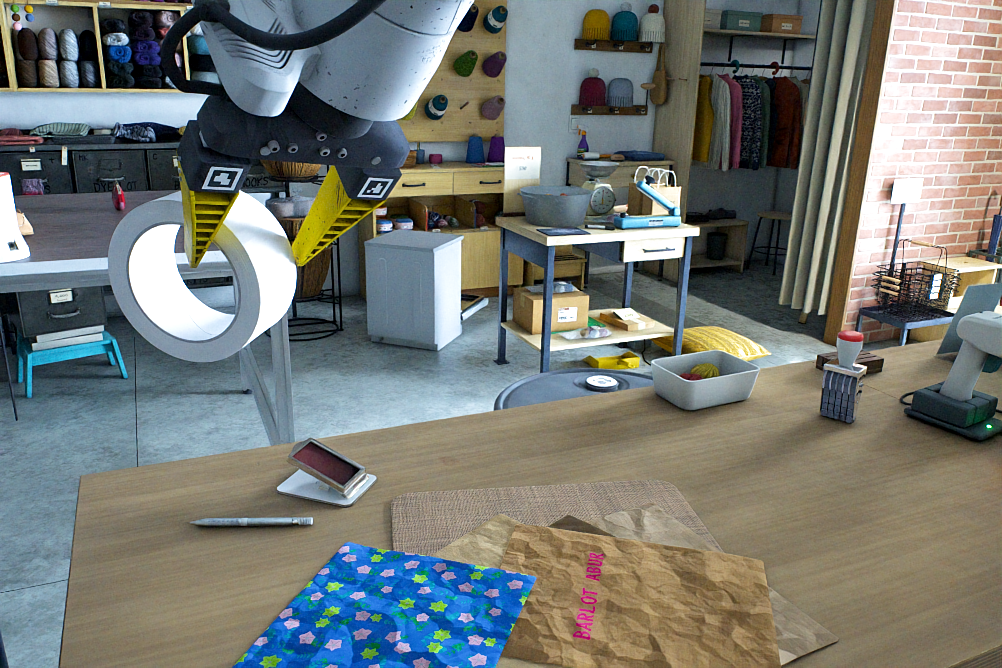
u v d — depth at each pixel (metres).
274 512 0.903
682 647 0.694
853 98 4.127
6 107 4.078
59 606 2.107
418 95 0.391
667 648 0.692
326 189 0.487
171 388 3.581
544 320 3.485
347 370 3.853
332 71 0.358
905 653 0.700
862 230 4.177
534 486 0.971
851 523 0.908
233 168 0.404
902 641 0.715
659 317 4.843
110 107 4.275
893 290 4.109
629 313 3.963
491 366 3.954
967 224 4.513
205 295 4.780
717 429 1.148
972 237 4.565
